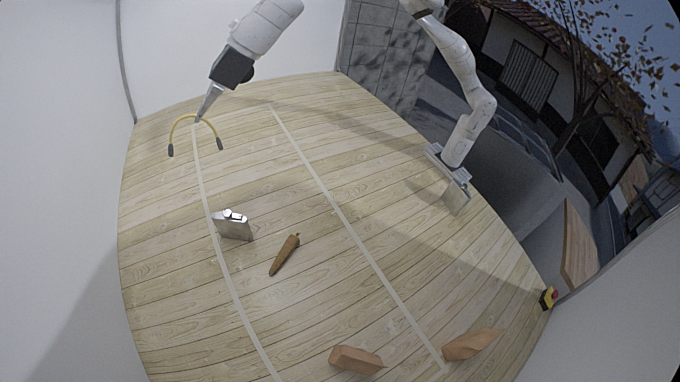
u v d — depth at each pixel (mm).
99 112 409
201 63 876
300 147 821
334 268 557
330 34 1130
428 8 374
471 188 824
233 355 378
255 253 550
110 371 123
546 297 476
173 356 326
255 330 429
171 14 559
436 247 632
